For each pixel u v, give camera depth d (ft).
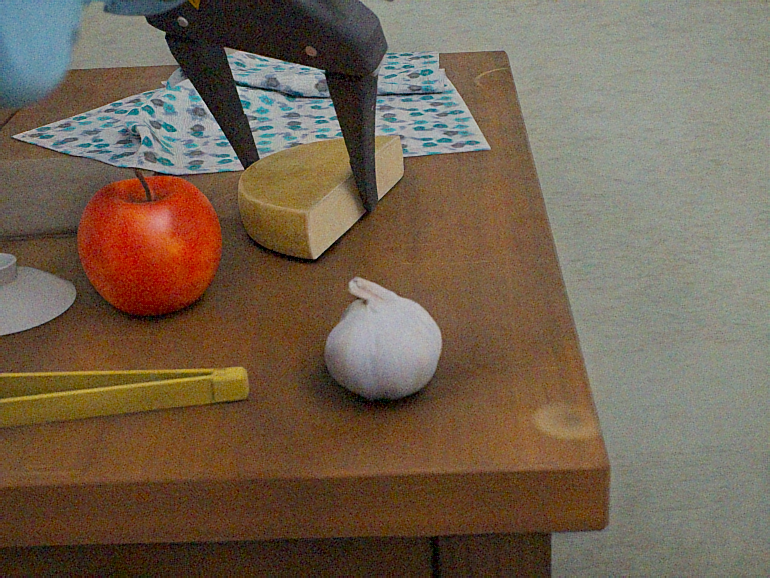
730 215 3.783
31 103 0.896
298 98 3.153
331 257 2.282
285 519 1.693
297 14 1.989
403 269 2.220
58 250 2.374
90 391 1.801
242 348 1.985
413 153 2.747
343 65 2.047
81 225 2.081
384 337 1.744
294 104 3.111
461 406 1.794
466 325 2.017
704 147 3.696
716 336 3.955
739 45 3.567
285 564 1.858
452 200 2.501
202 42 2.207
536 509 1.678
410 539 1.835
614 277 3.877
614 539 4.286
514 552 1.792
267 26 2.044
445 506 1.679
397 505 1.680
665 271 3.865
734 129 3.671
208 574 1.869
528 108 3.657
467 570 1.807
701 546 4.291
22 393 1.866
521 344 1.951
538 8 3.535
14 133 3.028
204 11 2.083
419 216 2.435
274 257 2.295
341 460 1.685
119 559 1.860
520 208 2.446
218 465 1.689
